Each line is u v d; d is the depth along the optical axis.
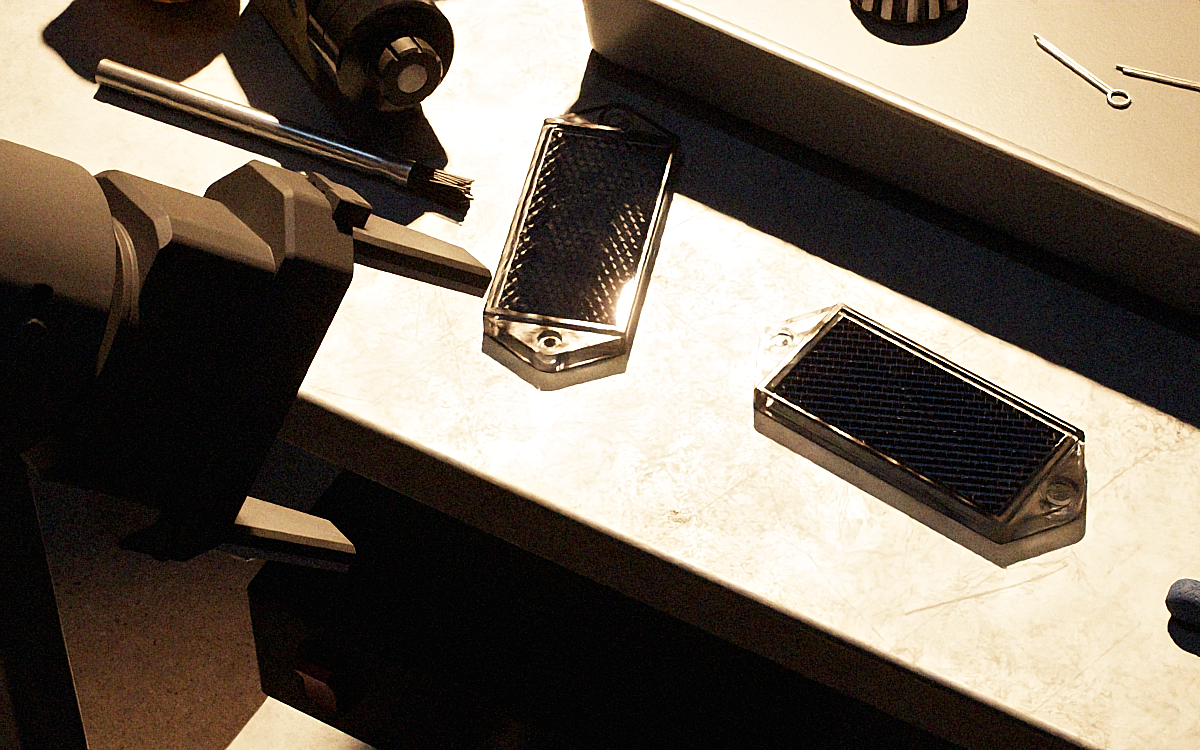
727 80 1.177
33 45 1.225
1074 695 1.023
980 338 1.123
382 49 1.155
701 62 1.178
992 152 1.115
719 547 1.064
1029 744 1.023
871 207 1.165
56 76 1.214
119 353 0.922
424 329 1.128
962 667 1.031
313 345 0.962
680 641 1.424
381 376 1.114
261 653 1.479
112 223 0.913
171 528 0.965
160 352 0.938
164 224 0.927
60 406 0.906
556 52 1.220
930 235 1.155
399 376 1.114
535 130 1.193
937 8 1.216
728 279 1.142
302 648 1.452
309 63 1.193
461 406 1.105
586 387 1.110
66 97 1.206
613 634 1.427
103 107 1.203
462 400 1.107
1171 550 1.061
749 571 1.057
